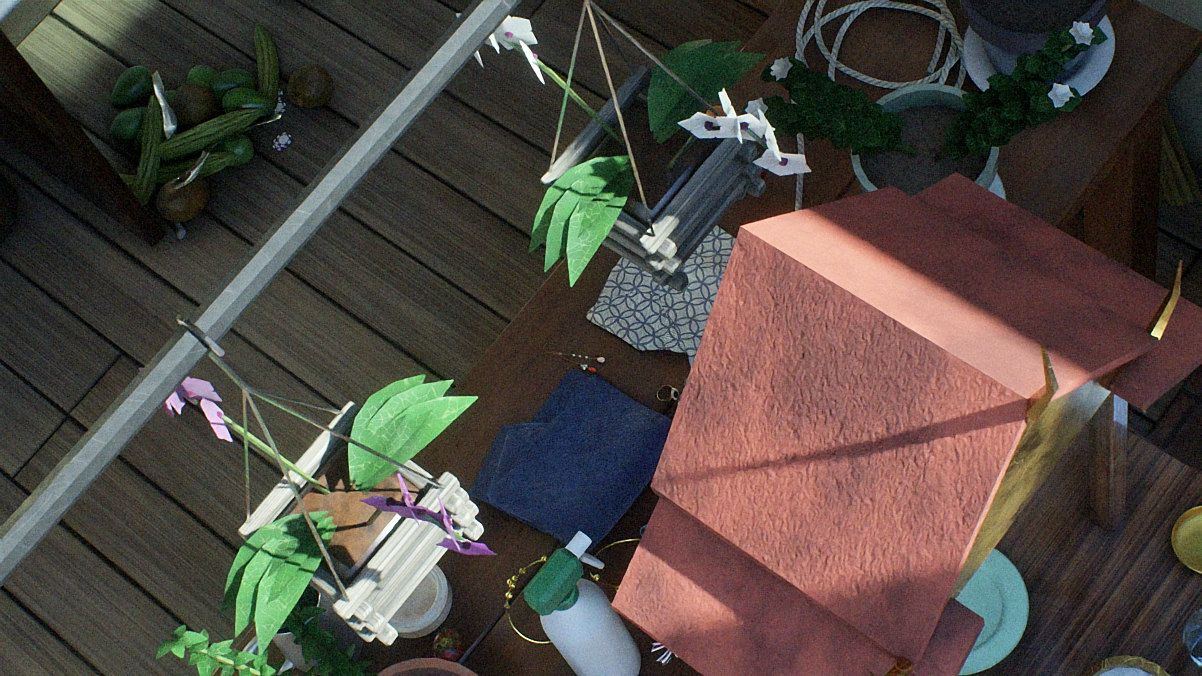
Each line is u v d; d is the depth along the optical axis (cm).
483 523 218.9
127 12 369.9
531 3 350.7
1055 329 131.2
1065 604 168.4
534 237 145.5
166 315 338.0
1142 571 168.2
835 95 206.0
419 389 140.4
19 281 347.7
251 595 136.0
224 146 344.2
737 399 132.9
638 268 228.7
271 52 354.4
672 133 146.7
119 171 353.8
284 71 355.8
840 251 131.1
